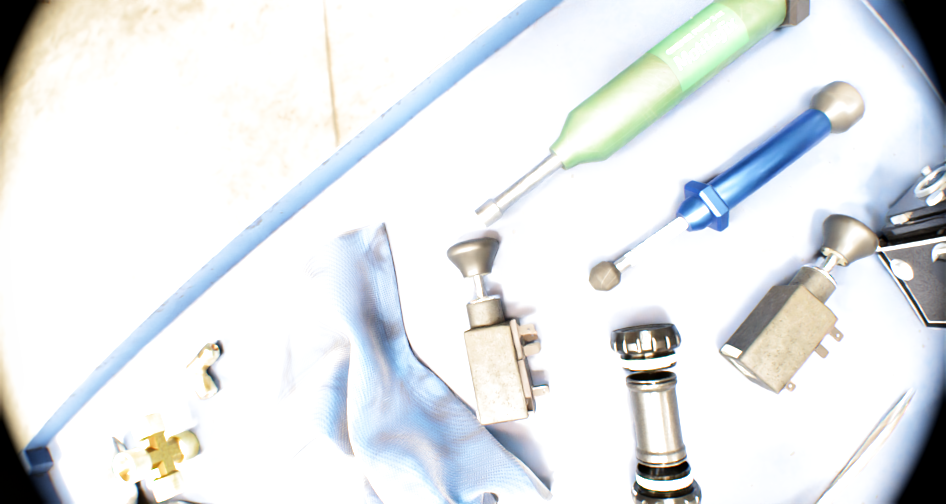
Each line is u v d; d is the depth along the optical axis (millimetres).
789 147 263
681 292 293
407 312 329
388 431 281
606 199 310
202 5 1504
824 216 279
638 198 305
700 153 300
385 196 343
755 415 275
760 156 267
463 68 329
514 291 315
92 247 1485
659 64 270
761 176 266
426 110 343
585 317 304
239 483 341
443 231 330
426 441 288
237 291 360
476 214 327
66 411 367
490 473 263
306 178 322
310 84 1364
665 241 280
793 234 282
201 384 340
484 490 255
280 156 1356
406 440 277
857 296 269
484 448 283
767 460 270
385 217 341
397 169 343
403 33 1319
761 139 293
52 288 1515
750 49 300
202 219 1390
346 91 1335
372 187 346
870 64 281
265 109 1387
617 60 319
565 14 330
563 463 296
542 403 303
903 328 259
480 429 296
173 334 369
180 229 1405
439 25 1298
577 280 308
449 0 1302
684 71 268
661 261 298
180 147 1444
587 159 290
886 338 262
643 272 299
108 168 1509
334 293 299
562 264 311
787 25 277
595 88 320
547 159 296
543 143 323
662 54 271
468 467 275
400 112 327
